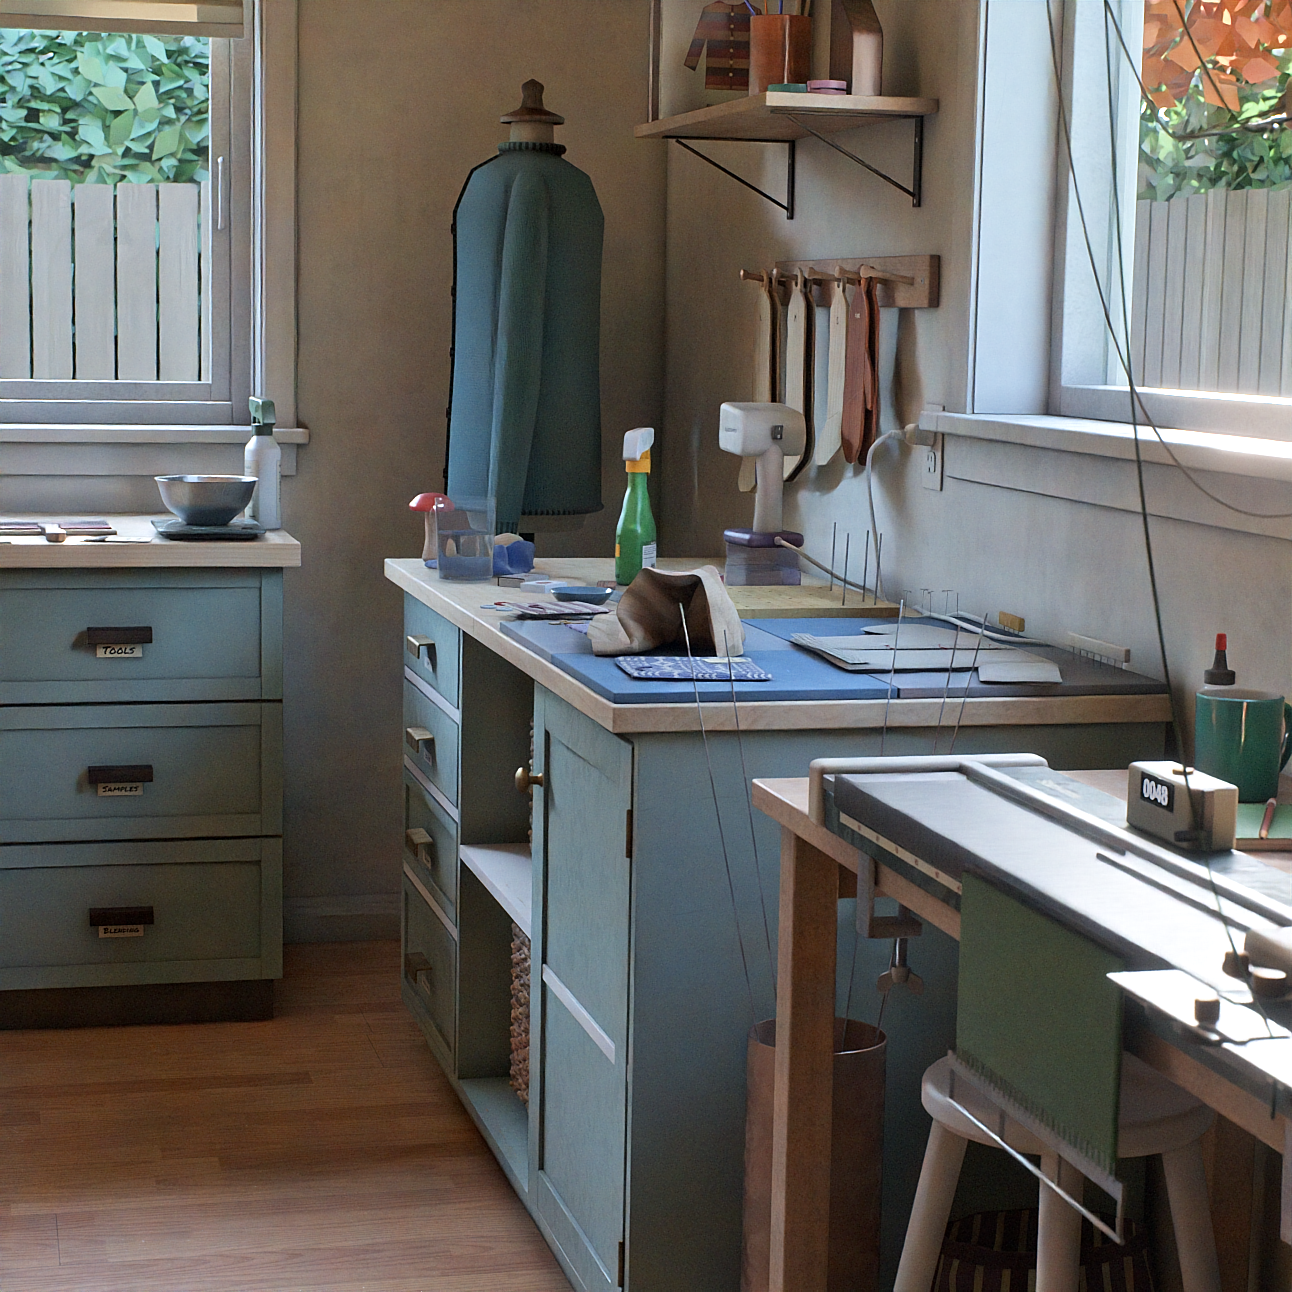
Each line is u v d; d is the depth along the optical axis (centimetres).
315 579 480.4
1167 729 283.6
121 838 419.4
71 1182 352.3
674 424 483.9
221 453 472.2
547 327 434.4
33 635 412.6
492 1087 367.4
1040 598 317.3
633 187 485.5
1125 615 293.7
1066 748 277.1
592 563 411.2
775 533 373.1
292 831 485.4
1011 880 179.6
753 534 371.7
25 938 418.3
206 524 422.4
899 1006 276.3
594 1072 288.6
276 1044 419.9
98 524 427.3
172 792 421.1
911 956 275.9
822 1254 249.1
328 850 487.5
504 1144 342.4
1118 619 295.5
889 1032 276.4
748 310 436.3
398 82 472.5
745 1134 263.2
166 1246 329.1
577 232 435.4
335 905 488.4
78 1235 332.4
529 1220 341.1
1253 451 254.6
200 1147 368.0
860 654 289.0
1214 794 189.5
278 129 467.1
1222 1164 258.3
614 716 263.6
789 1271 248.5
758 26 371.6
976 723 273.2
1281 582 258.3
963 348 338.1
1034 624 319.2
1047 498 314.8
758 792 244.5
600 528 492.3
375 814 488.8
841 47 356.0
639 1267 272.9
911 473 360.8
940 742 273.6
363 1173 358.3
